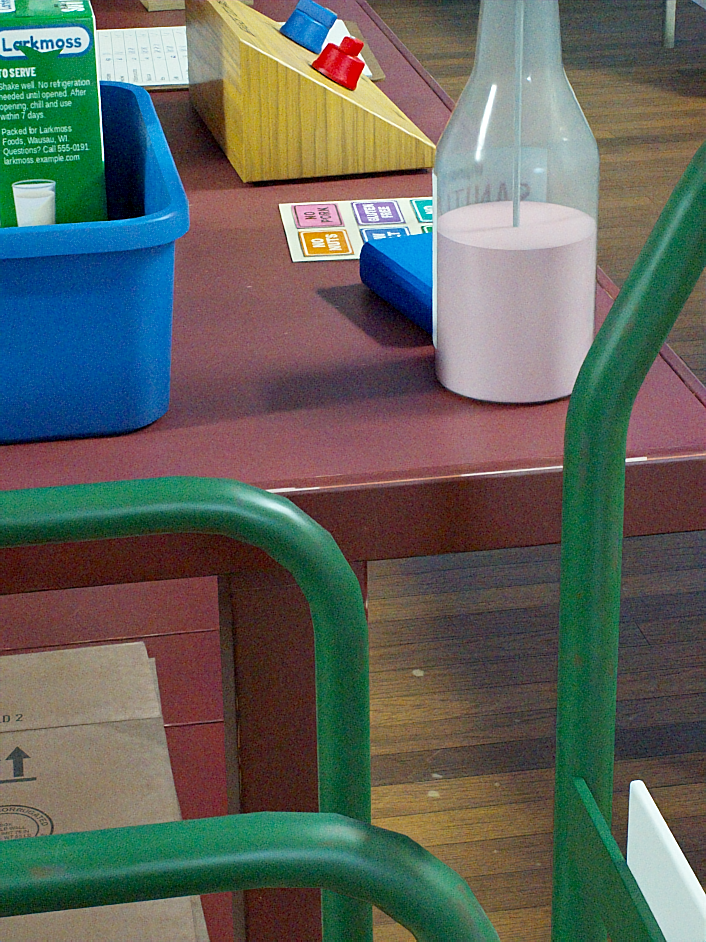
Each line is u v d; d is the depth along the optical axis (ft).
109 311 3.580
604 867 3.111
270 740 4.725
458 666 8.106
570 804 3.281
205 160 5.250
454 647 8.241
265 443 3.659
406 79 5.958
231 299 4.326
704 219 2.937
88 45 3.941
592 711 3.222
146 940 5.486
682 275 2.965
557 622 8.412
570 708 3.232
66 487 3.054
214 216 4.835
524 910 6.695
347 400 3.829
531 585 8.703
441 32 17.825
